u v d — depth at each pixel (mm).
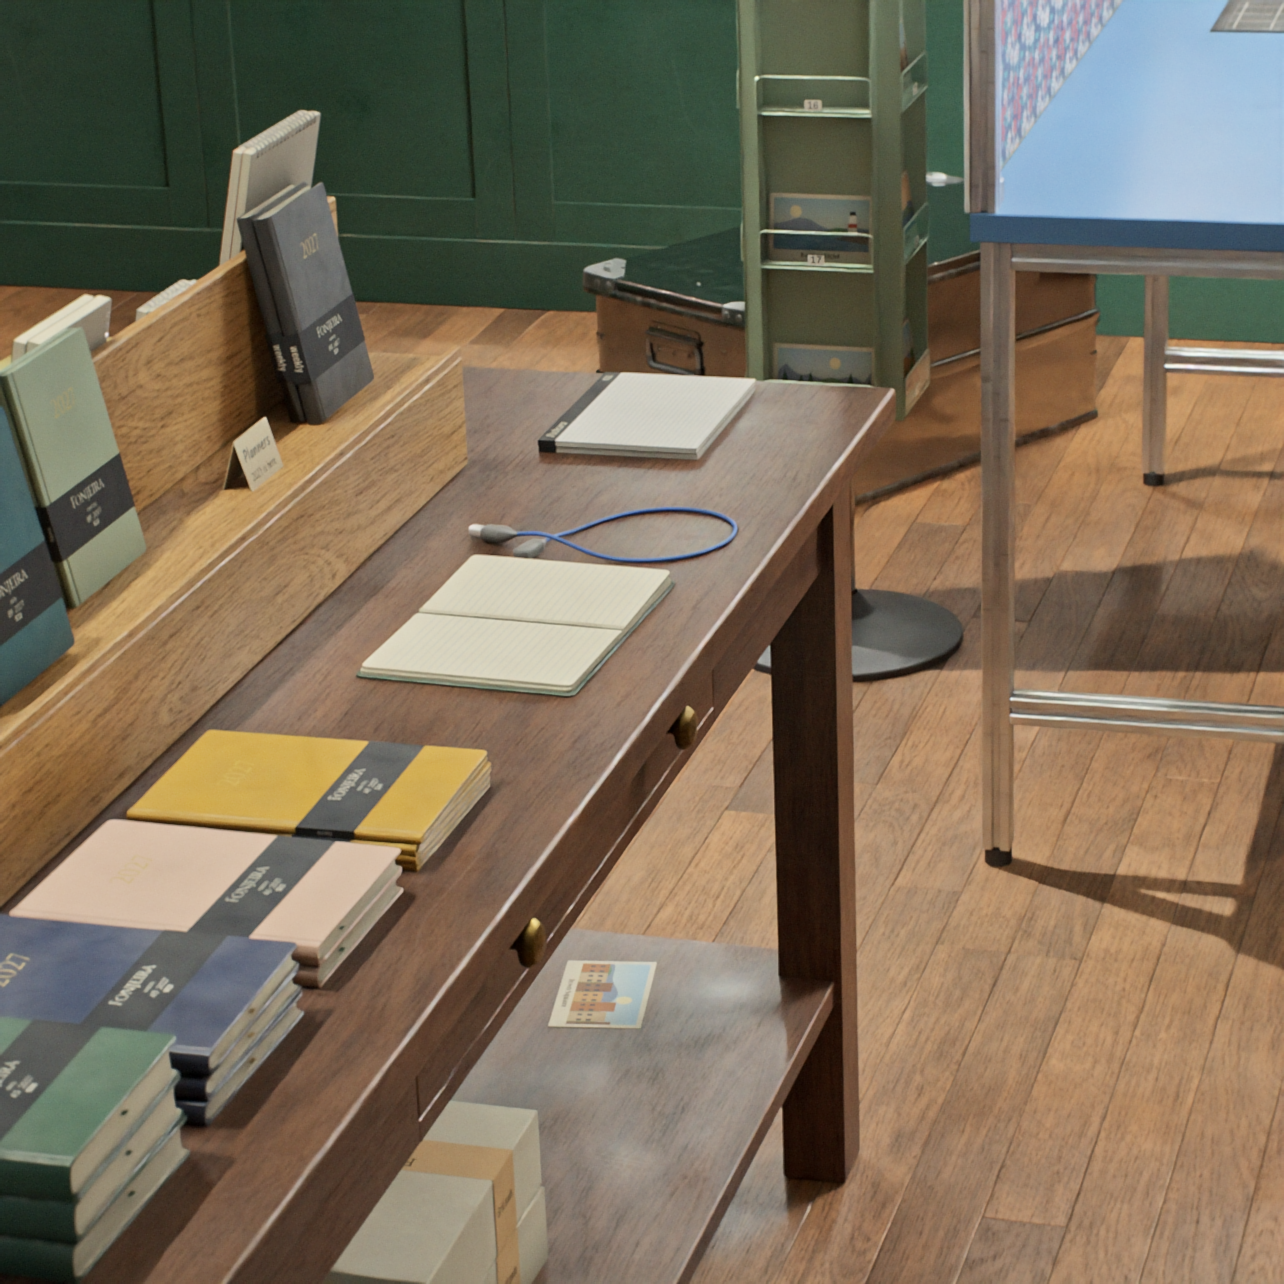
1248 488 5402
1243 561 5098
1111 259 3861
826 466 3055
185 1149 1961
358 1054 2064
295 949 2140
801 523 2941
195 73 6544
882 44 4476
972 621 4913
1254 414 5748
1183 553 5141
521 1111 2887
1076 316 5660
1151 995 3829
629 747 2491
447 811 2346
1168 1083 3642
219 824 2332
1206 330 6145
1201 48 4635
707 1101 3180
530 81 6355
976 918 4026
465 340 6334
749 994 3375
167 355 2726
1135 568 5089
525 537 2911
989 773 4114
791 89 4531
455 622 2710
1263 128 4192
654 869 4183
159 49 6547
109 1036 1942
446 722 2540
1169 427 5701
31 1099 1876
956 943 3967
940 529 5280
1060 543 5201
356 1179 2154
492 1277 2801
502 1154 2821
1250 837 4204
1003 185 3902
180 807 2354
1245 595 4968
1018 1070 3680
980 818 4286
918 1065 3699
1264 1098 3604
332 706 2577
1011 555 4021
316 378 2886
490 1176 2789
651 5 6245
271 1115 1999
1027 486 5451
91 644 2435
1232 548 5152
